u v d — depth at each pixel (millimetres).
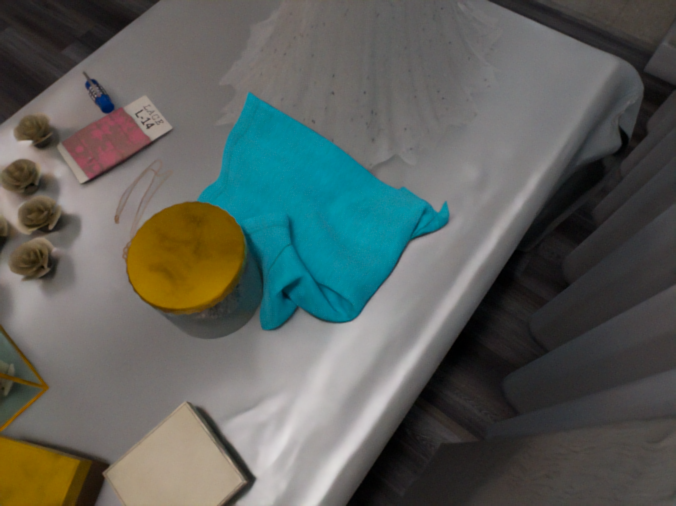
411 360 582
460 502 632
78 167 722
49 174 727
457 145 724
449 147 723
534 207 671
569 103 747
